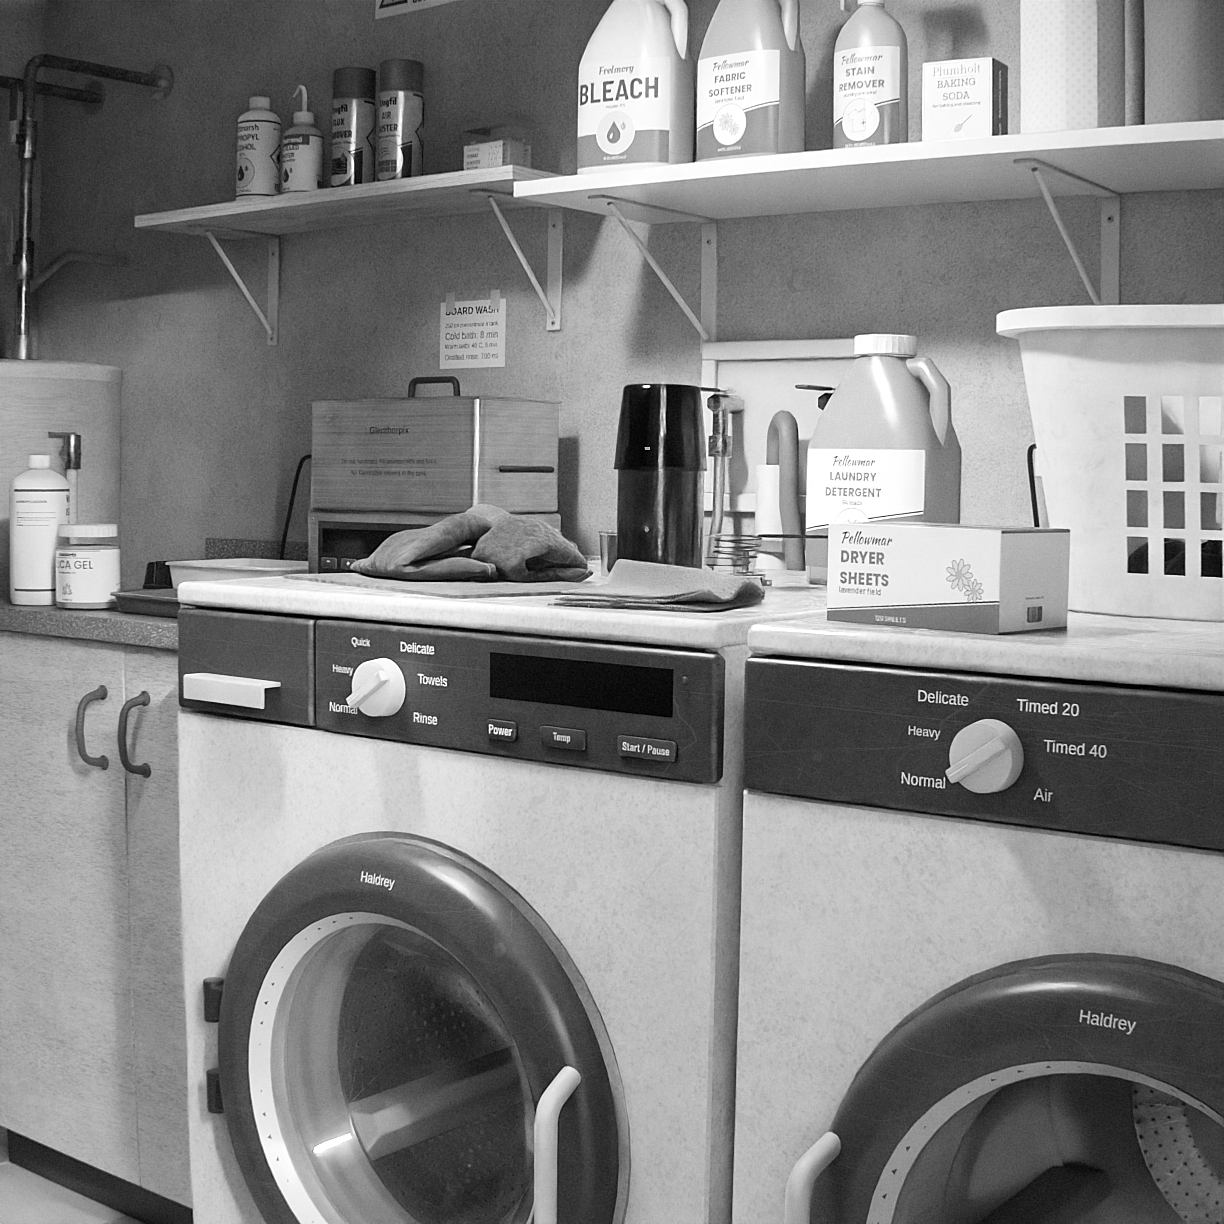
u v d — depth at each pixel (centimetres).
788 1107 147.0
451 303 273.9
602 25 226.0
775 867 146.4
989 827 134.8
